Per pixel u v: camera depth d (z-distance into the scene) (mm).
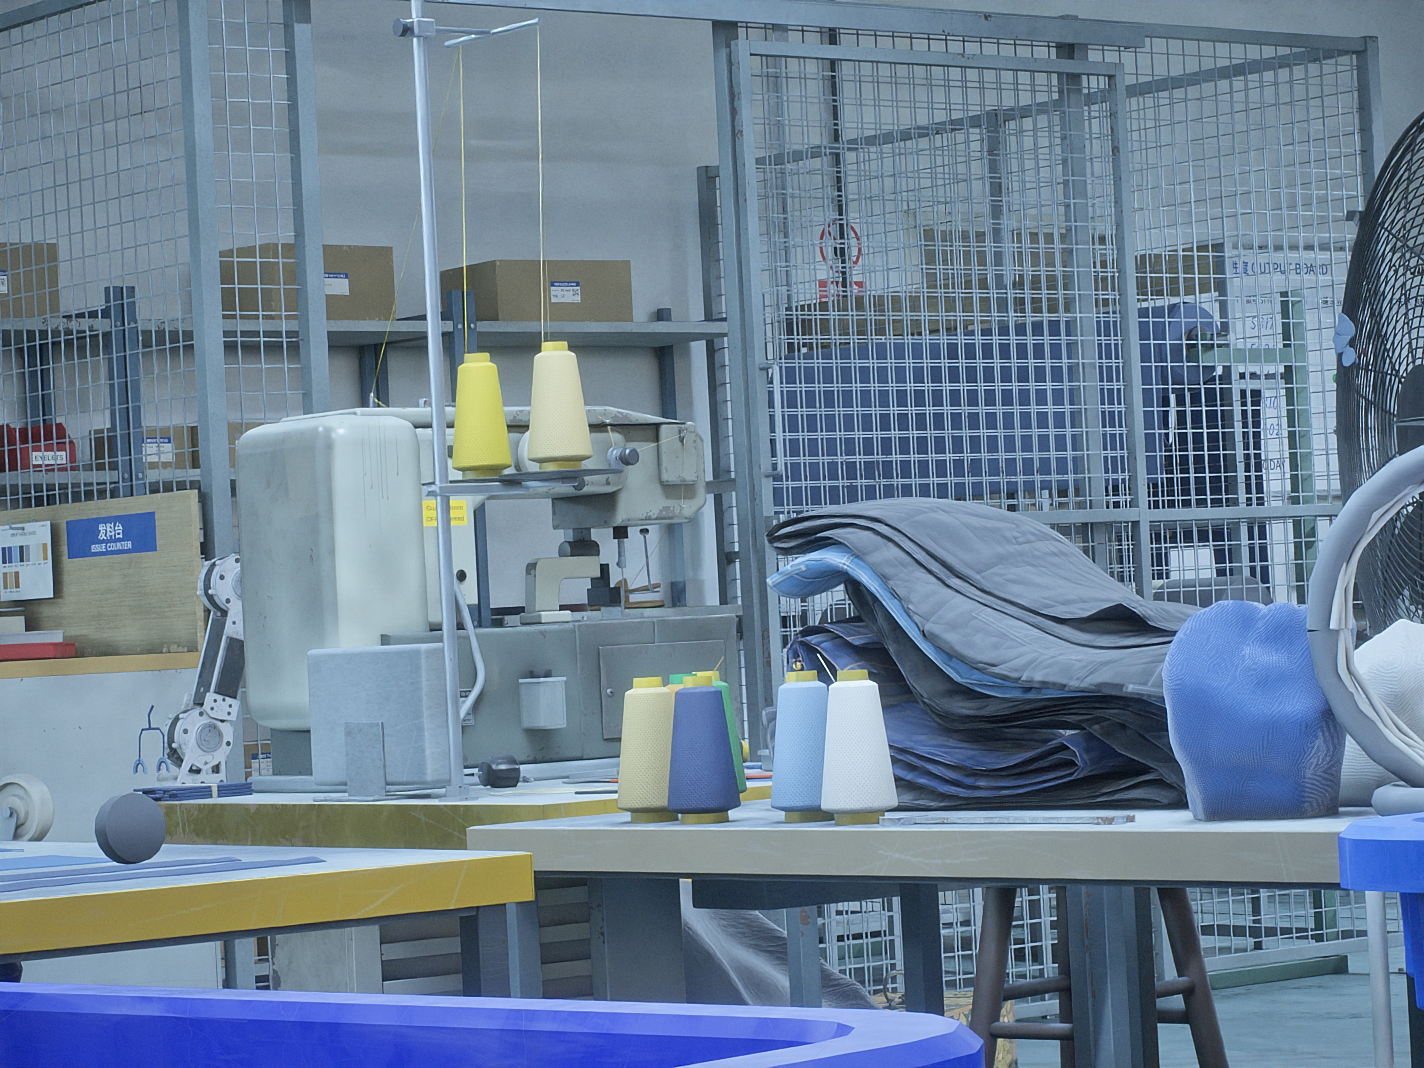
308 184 7703
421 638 3830
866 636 3196
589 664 3948
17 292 9825
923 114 12171
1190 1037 8387
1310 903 11844
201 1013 1387
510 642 3893
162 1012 1401
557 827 3160
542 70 11307
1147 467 9524
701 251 11541
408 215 11007
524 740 3898
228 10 10686
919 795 3113
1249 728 2721
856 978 10161
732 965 5321
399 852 2904
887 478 10259
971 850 2825
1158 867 2697
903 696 3232
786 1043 1209
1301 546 9639
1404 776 2692
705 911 5365
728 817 3102
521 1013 1288
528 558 11199
